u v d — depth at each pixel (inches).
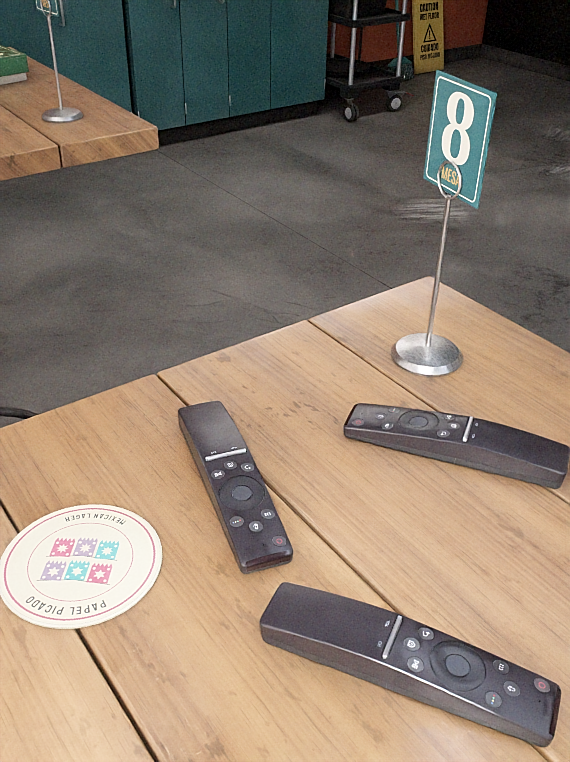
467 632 18.24
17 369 99.69
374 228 136.96
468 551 20.30
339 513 21.35
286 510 21.40
